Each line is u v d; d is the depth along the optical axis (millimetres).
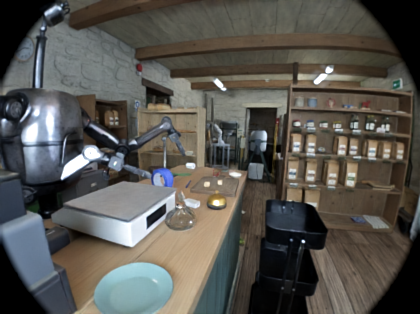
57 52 2050
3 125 588
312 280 1035
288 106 2452
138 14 2323
